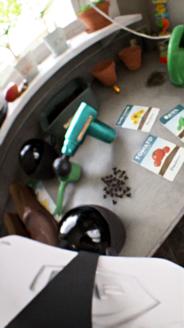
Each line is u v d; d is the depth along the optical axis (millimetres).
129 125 377
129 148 350
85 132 265
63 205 290
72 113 337
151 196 298
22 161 219
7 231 220
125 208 288
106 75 416
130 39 516
